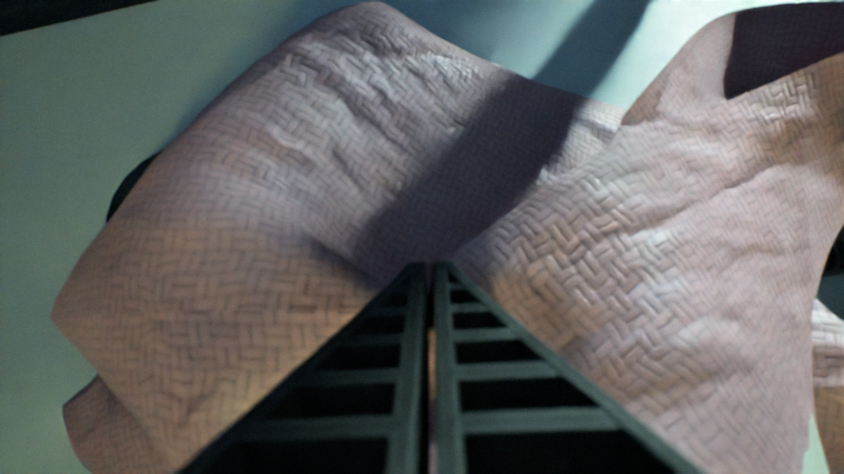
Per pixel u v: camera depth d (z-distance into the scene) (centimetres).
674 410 8.5
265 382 9.0
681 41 23.1
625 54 22.9
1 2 141.9
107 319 10.1
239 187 10.6
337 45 13.8
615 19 23.9
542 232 10.6
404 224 13.8
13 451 16.8
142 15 25.5
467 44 23.6
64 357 18.1
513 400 5.8
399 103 14.5
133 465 13.3
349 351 6.7
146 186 10.9
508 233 10.7
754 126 14.0
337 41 13.8
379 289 10.4
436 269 9.6
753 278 11.9
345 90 13.5
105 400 14.5
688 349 9.1
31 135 22.5
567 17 24.1
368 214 13.2
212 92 23.1
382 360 6.8
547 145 16.9
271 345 9.1
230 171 10.8
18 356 18.2
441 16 24.5
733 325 10.1
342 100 13.4
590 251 10.2
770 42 19.6
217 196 10.2
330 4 25.2
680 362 8.9
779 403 9.5
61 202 20.9
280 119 12.2
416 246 13.7
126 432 13.6
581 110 18.2
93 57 24.4
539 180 16.2
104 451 13.8
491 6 24.6
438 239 14.0
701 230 11.4
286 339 9.2
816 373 12.6
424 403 6.7
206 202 10.1
